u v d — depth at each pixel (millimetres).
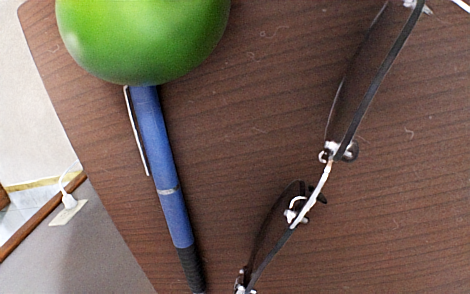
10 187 1455
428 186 116
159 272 171
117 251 574
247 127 122
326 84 108
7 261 648
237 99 117
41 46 125
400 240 129
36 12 118
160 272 171
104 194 154
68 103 135
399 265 135
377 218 127
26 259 635
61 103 136
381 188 120
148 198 148
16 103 1201
